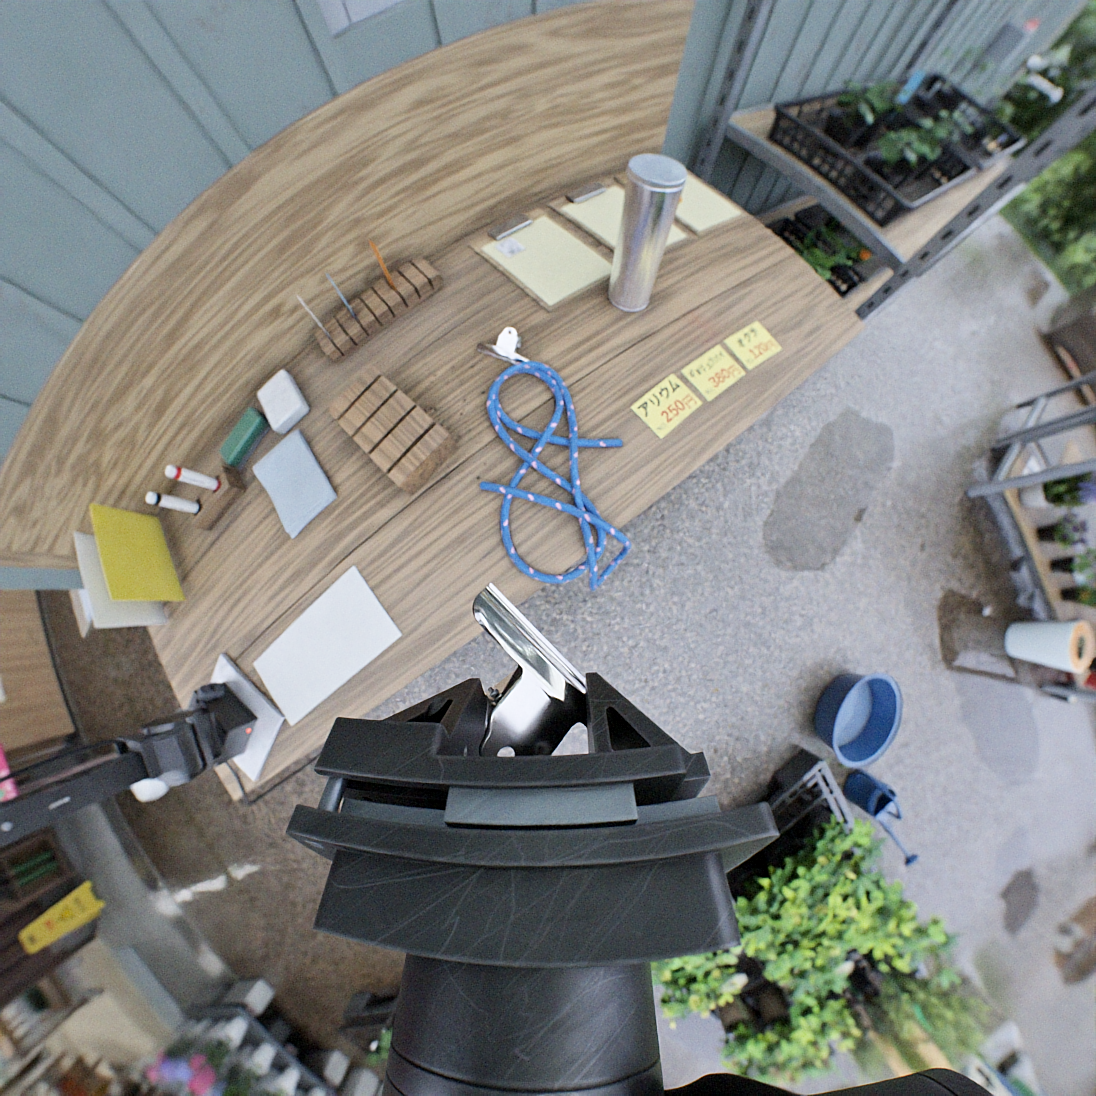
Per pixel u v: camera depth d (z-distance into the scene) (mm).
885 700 1022
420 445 429
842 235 766
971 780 975
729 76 315
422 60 210
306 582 488
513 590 457
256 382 504
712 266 458
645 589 1261
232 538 509
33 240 140
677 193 261
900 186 339
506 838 57
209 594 509
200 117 160
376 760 74
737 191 707
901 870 990
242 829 1368
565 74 281
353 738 80
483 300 491
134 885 1455
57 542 378
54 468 305
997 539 1051
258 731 471
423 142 311
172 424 435
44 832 1590
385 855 56
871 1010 637
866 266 752
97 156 132
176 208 219
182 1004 1356
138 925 1439
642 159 251
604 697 113
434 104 266
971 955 813
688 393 448
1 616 1357
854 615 1154
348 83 206
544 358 474
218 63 133
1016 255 1059
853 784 1048
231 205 250
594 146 424
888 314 1193
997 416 1075
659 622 1248
